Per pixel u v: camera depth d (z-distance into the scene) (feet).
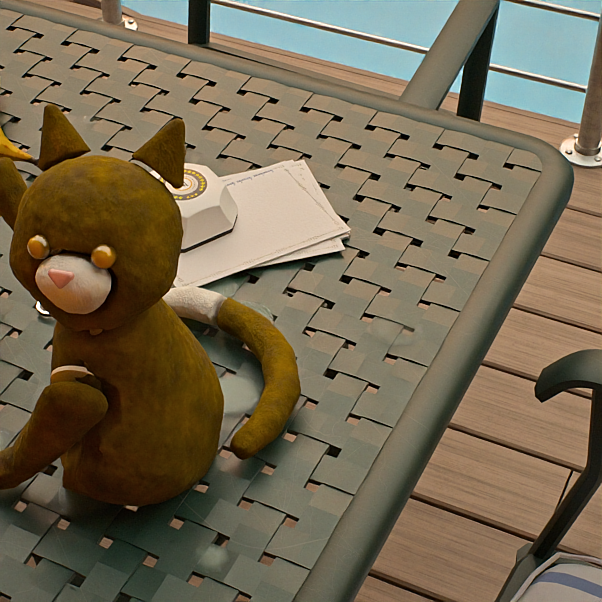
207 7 5.959
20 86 4.012
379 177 3.679
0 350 3.138
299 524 2.742
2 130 3.839
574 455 5.978
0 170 2.683
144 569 2.655
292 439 6.051
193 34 6.051
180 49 4.171
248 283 3.323
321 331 3.189
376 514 2.755
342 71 8.454
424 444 2.916
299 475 2.842
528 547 3.967
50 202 2.377
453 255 3.528
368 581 5.455
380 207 3.558
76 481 2.692
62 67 4.096
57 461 2.874
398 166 3.698
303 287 3.308
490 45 5.358
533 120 8.028
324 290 3.299
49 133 2.494
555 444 6.029
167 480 2.640
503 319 3.290
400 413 2.980
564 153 7.716
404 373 3.076
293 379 2.932
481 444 6.027
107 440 2.590
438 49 4.539
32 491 2.809
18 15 4.341
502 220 3.513
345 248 3.428
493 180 3.650
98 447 2.642
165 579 2.632
